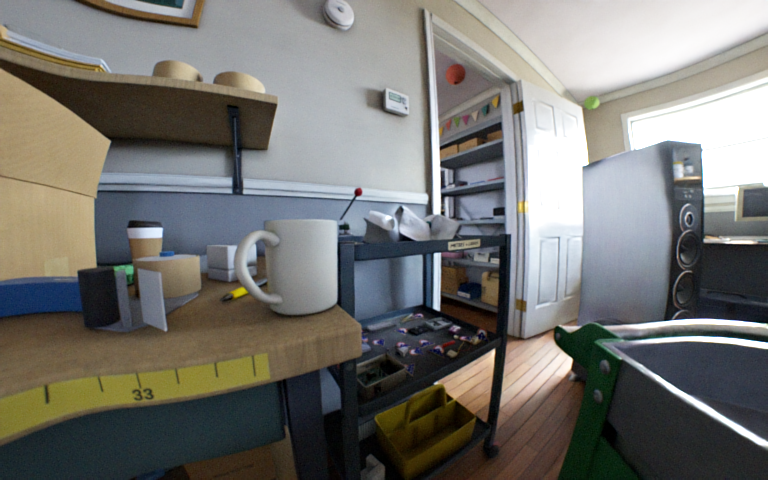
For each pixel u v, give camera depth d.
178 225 0.564
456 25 1.172
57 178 0.204
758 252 1.198
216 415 0.167
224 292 0.278
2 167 0.152
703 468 0.079
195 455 0.153
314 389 0.207
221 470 0.390
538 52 1.600
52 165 0.193
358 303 0.860
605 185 0.906
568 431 0.704
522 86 1.469
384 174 0.915
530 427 0.771
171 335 0.152
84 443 0.113
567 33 1.340
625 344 0.149
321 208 0.780
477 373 1.188
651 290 0.675
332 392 0.805
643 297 0.708
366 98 0.866
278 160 0.703
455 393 1.040
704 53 1.269
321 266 0.212
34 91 0.160
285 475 0.477
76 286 0.162
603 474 0.121
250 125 0.505
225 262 0.333
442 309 2.236
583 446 0.147
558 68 1.754
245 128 0.519
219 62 0.597
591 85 1.908
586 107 2.028
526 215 1.514
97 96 0.295
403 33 0.963
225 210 0.627
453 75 1.723
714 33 1.141
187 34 0.540
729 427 0.073
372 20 0.875
